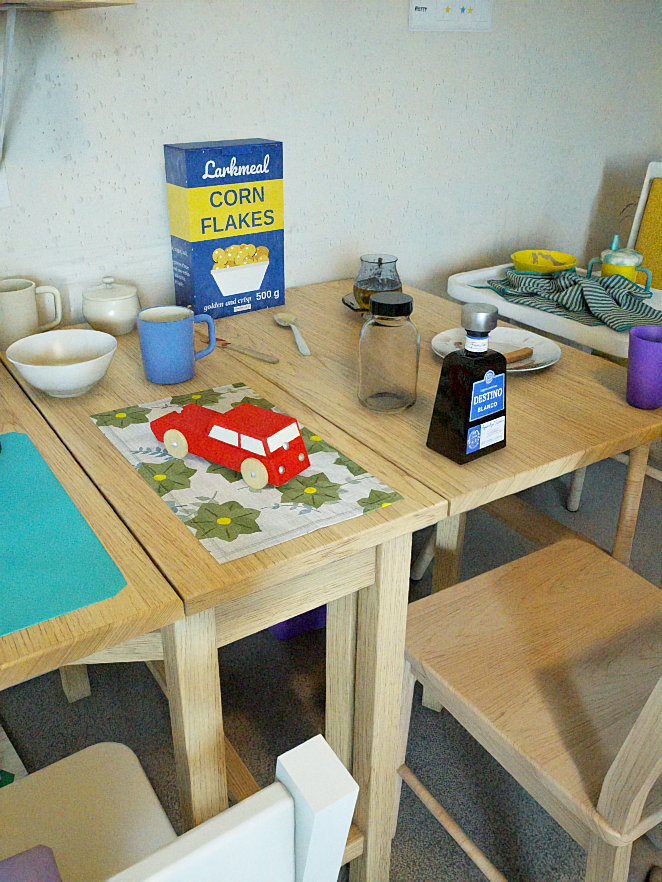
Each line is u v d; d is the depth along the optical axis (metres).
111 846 0.795
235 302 1.401
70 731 1.497
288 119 1.466
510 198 1.851
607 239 2.102
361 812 1.116
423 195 1.707
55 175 1.280
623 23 1.833
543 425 1.014
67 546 0.763
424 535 2.097
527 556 1.247
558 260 1.591
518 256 1.591
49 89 1.227
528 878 1.239
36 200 1.279
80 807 0.835
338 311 1.439
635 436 0.999
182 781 0.895
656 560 2.002
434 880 1.235
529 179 1.861
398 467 0.916
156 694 1.582
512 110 1.752
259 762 1.434
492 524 2.147
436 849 1.282
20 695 1.578
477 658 1.040
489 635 1.080
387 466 0.911
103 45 1.245
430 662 1.033
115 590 0.702
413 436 0.982
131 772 0.875
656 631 1.090
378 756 1.051
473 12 1.591
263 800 0.383
